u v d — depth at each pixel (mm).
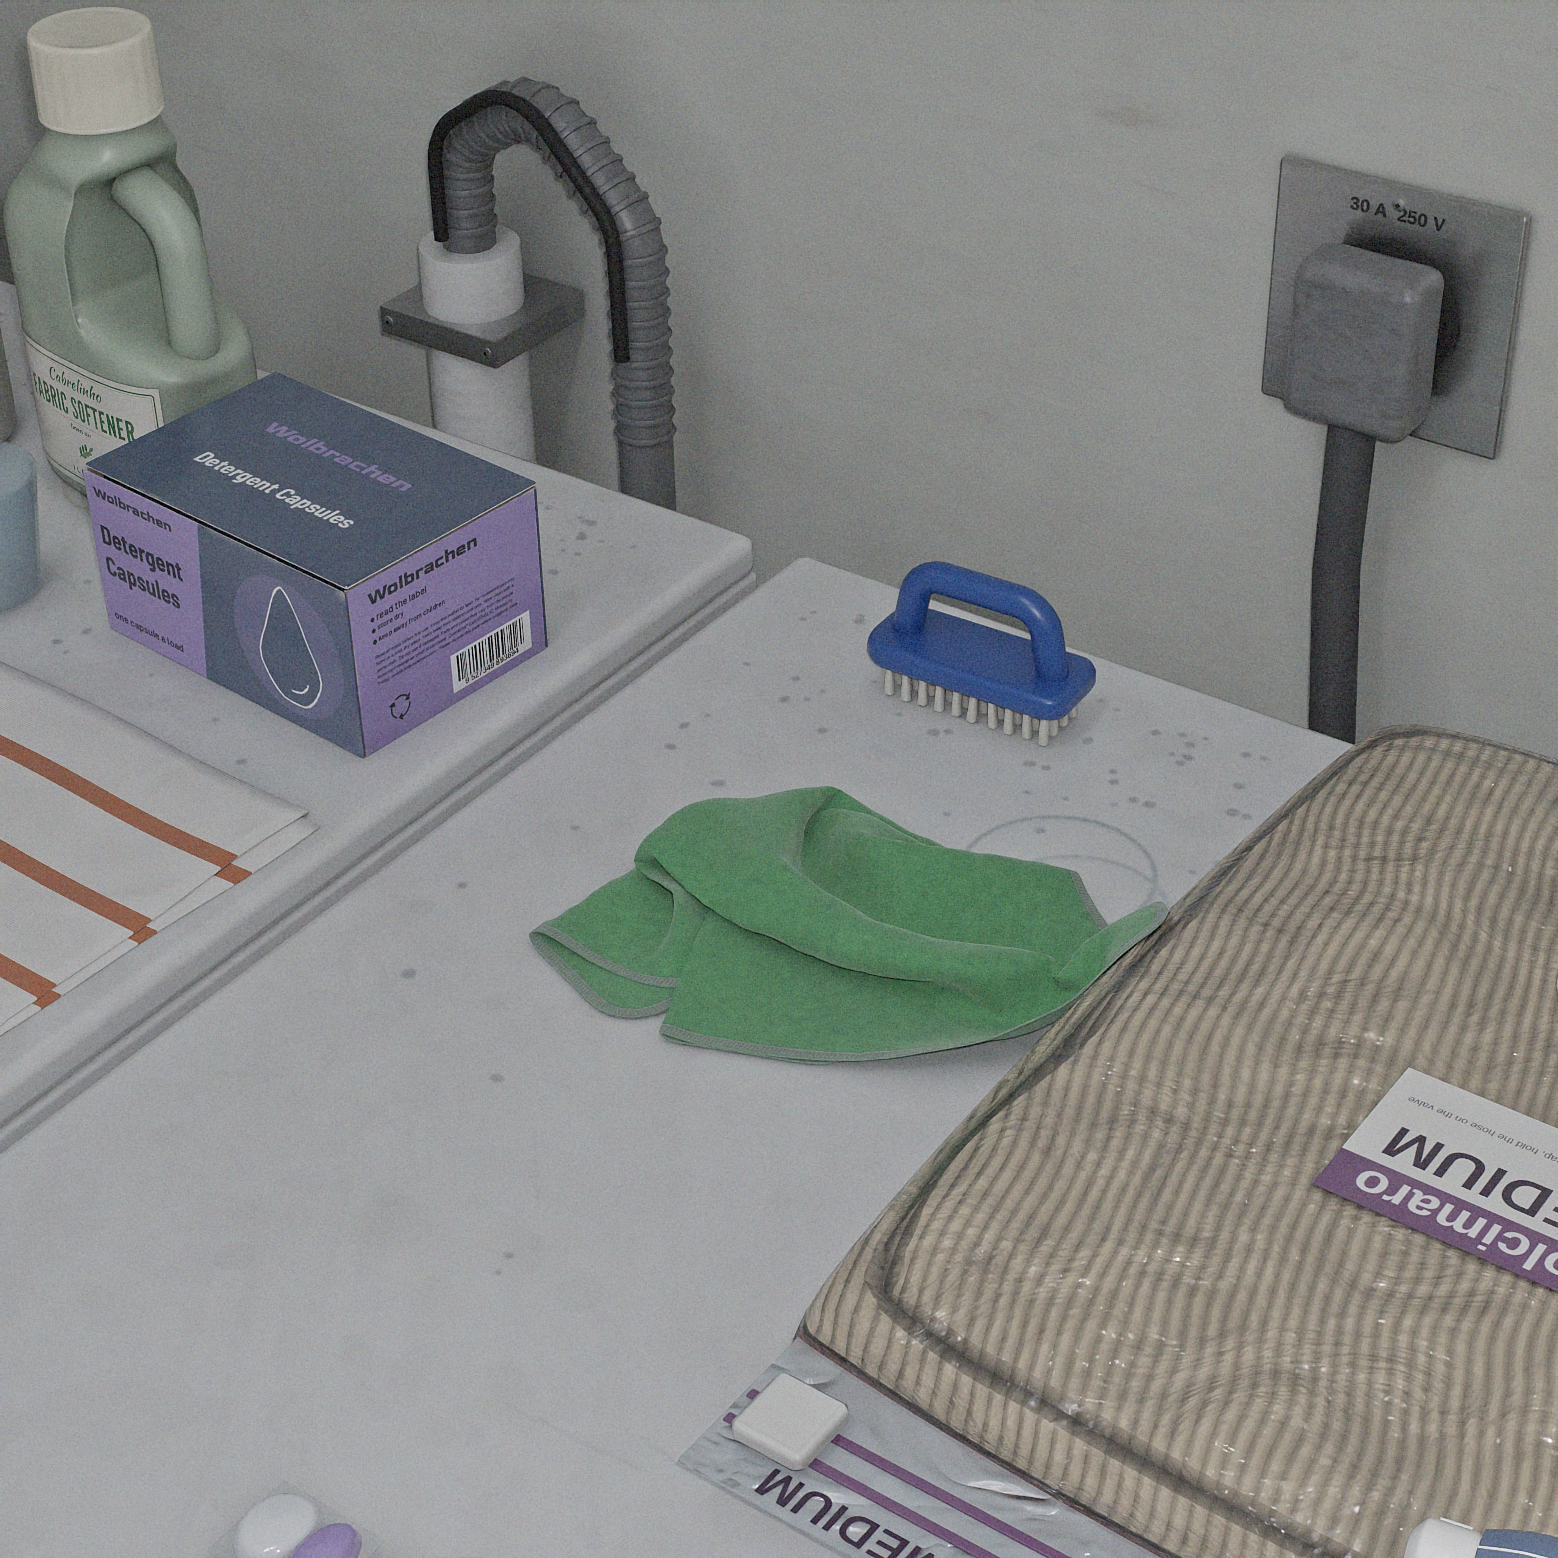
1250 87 1272
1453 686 1363
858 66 1390
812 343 1492
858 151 1415
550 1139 1051
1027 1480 880
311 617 1226
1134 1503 857
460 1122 1059
